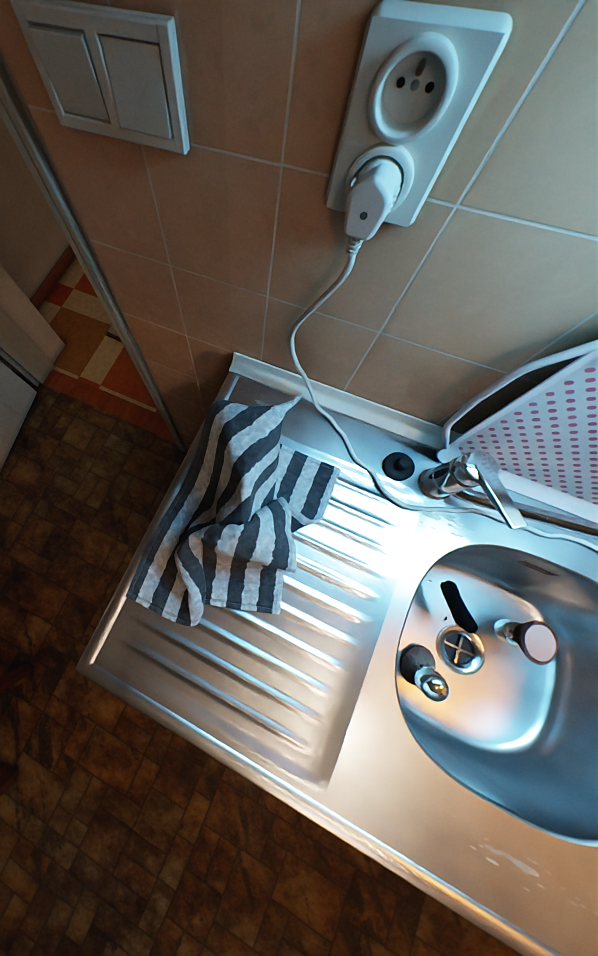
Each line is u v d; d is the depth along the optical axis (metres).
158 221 0.409
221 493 0.478
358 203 0.260
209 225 0.382
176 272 0.476
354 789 0.431
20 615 1.353
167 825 1.121
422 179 0.251
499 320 0.331
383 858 0.407
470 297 0.324
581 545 0.485
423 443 0.540
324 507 0.525
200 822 1.116
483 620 0.601
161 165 0.343
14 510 1.480
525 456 0.461
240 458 0.429
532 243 0.264
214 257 0.421
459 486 0.452
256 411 0.439
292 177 0.299
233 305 0.485
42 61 0.296
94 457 1.515
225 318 0.520
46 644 1.314
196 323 0.567
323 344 0.474
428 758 0.433
